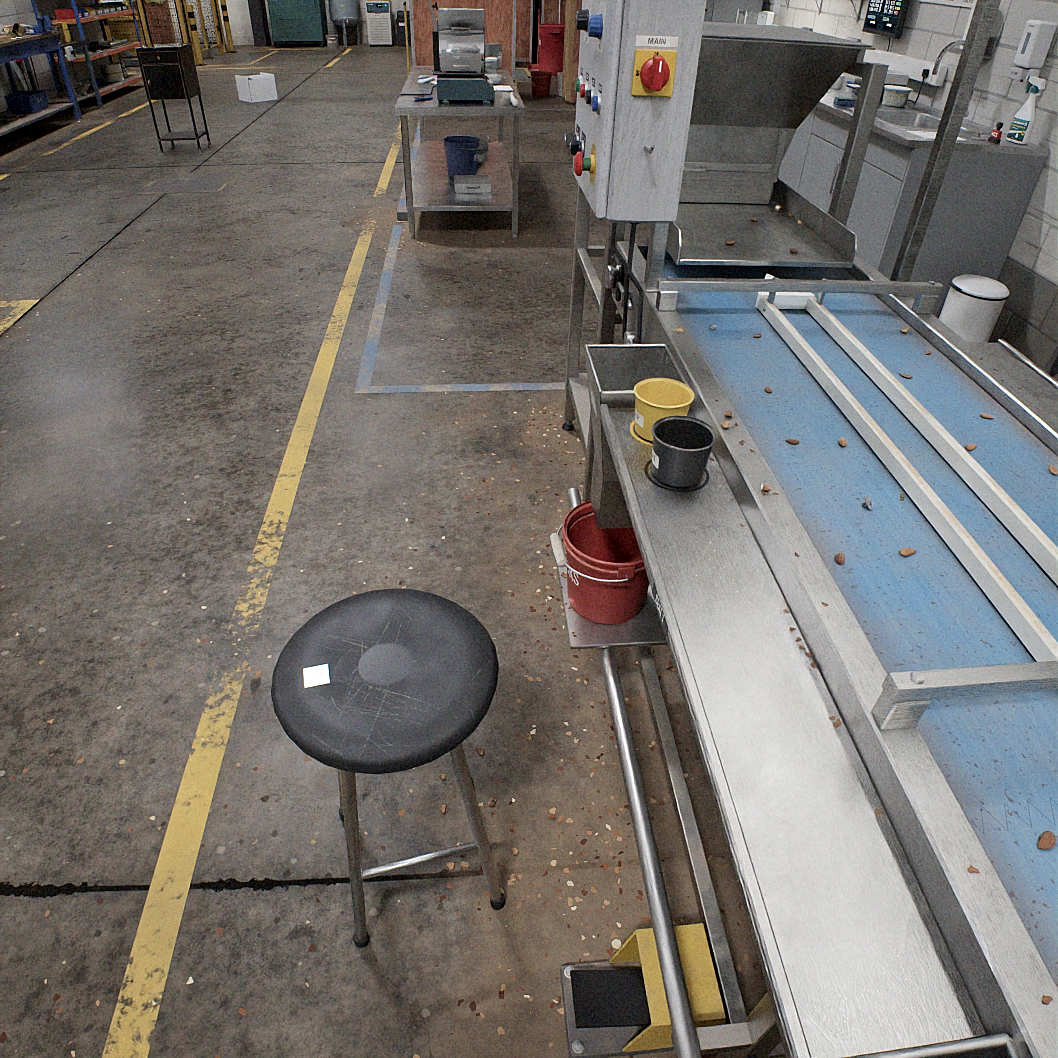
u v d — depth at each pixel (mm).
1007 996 475
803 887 578
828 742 688
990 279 3124
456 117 7781
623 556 1624
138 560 2112
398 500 2372
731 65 1602
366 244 4353
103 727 1659
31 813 1482
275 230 4550
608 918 1364
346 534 2231
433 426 2734
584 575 1418
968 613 804
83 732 1646
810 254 1597
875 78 1557
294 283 3839
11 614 1926
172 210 4891
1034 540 872
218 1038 1180
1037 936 528
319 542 2198
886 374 1194
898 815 613
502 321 3502
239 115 7778
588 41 1228
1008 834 595
